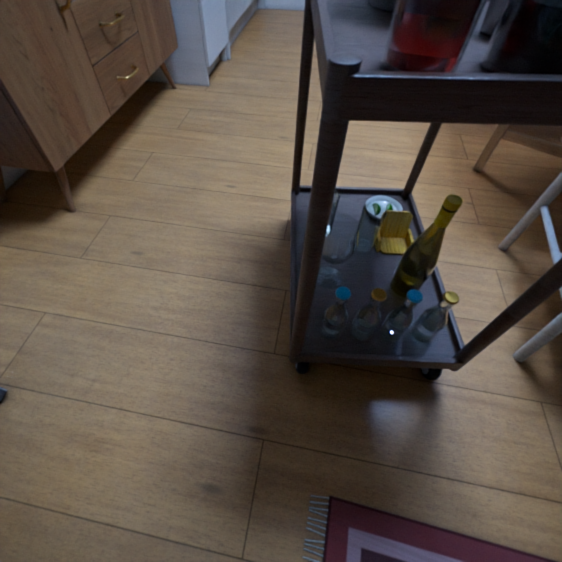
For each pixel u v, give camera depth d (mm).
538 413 815
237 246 1157
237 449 765
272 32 2528
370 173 1421
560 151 1212
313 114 1740
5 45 856
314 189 388
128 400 832
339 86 291
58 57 1025
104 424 797
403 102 298
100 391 846
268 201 1306
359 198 1123
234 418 806
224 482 725
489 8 394
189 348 919
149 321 972
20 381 861
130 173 1418
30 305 1005
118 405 825
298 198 1122
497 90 286
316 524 680
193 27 1720
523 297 553
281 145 1555
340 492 714
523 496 710
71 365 888
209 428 792
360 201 1113
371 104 300
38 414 811
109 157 1492
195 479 728
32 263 1108
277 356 906
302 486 720
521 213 1266
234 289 1044
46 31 969
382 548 653
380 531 669
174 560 645
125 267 1098
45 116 1010
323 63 330
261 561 644
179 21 1710
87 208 1279
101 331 951
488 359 902
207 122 1686
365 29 422
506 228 1216
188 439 777
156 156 1498
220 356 905
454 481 727
